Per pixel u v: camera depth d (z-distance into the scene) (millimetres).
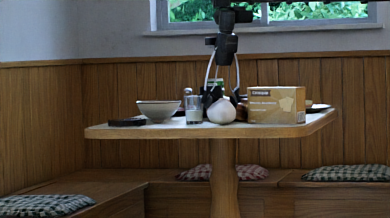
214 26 4489
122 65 4502
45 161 4141
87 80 4549
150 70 4472
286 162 4350
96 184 4005
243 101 3168
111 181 4088
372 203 3844
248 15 2982
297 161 4337
